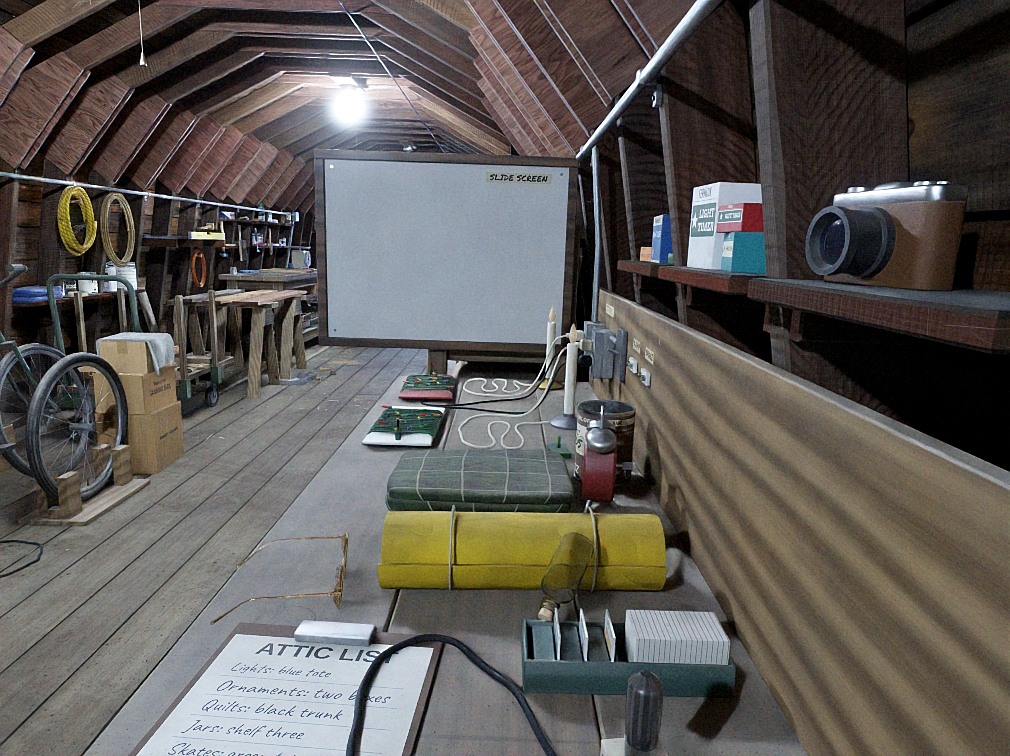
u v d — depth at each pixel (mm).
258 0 3210
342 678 626
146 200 4888
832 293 496
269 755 530
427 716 586
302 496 1075
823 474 540
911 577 421
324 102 5597
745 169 1043
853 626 488
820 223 576
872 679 461
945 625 388
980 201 570
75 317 4342
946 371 648
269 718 571
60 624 2031
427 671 641
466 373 2345
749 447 703
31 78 3283
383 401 1728
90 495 2921
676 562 890
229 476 3324
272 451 3735
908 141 653
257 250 6660
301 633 678
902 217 534
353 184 2006
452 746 552
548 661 615
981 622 359
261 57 4359
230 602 757
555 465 1137
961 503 378
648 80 1011
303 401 4899
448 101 4464
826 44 632
